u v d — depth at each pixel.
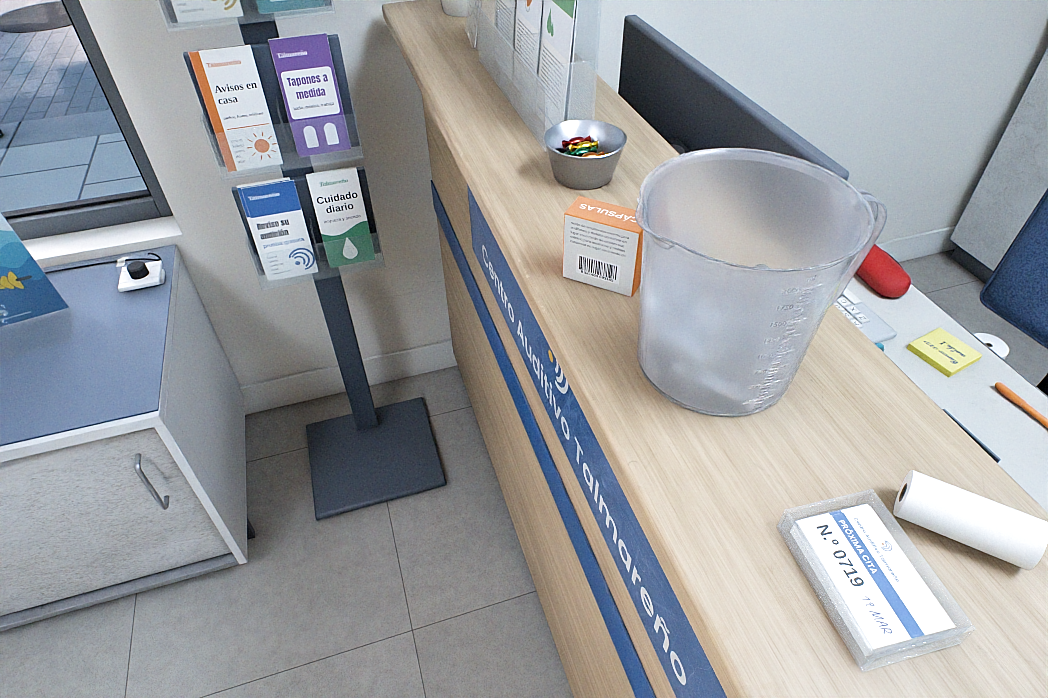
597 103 0.964
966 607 0.419
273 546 1.644
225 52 1.122
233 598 1.548
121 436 1.215
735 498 0.478
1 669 1.437
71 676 1.425
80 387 1.221
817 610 0.418
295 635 1.484
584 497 0.866
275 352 1.853
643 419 0.533
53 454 1.194
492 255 1.072
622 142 0.782
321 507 1.700
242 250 1.619
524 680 1.410
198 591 1.561
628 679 0.840
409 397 1.998
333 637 1.480
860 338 0.599
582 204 0.627
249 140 1.212
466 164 0.840
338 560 1.615
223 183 1.497
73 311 1.378
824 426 0.526
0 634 1.492
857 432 0.521
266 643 1.472
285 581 1.577
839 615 0.413
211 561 1.523
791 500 0.477
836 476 0.491
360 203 1.383
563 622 1.217
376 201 1.645
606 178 0.786
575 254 0.642
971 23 1.857
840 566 0.423
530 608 1.523
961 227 2.338
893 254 2.418
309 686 1.406
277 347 1.844
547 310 0.631
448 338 2.022
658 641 0.686
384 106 1.497
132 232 1.553
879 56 1.833
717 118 0.862
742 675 0.391
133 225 1.574
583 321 0.619
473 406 1.807
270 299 1.735
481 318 1.322
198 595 1.554
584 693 1.173
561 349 0.597
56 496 1.261
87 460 1.227
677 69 0.930
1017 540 0.421
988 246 2.254
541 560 1.298
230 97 1.163
